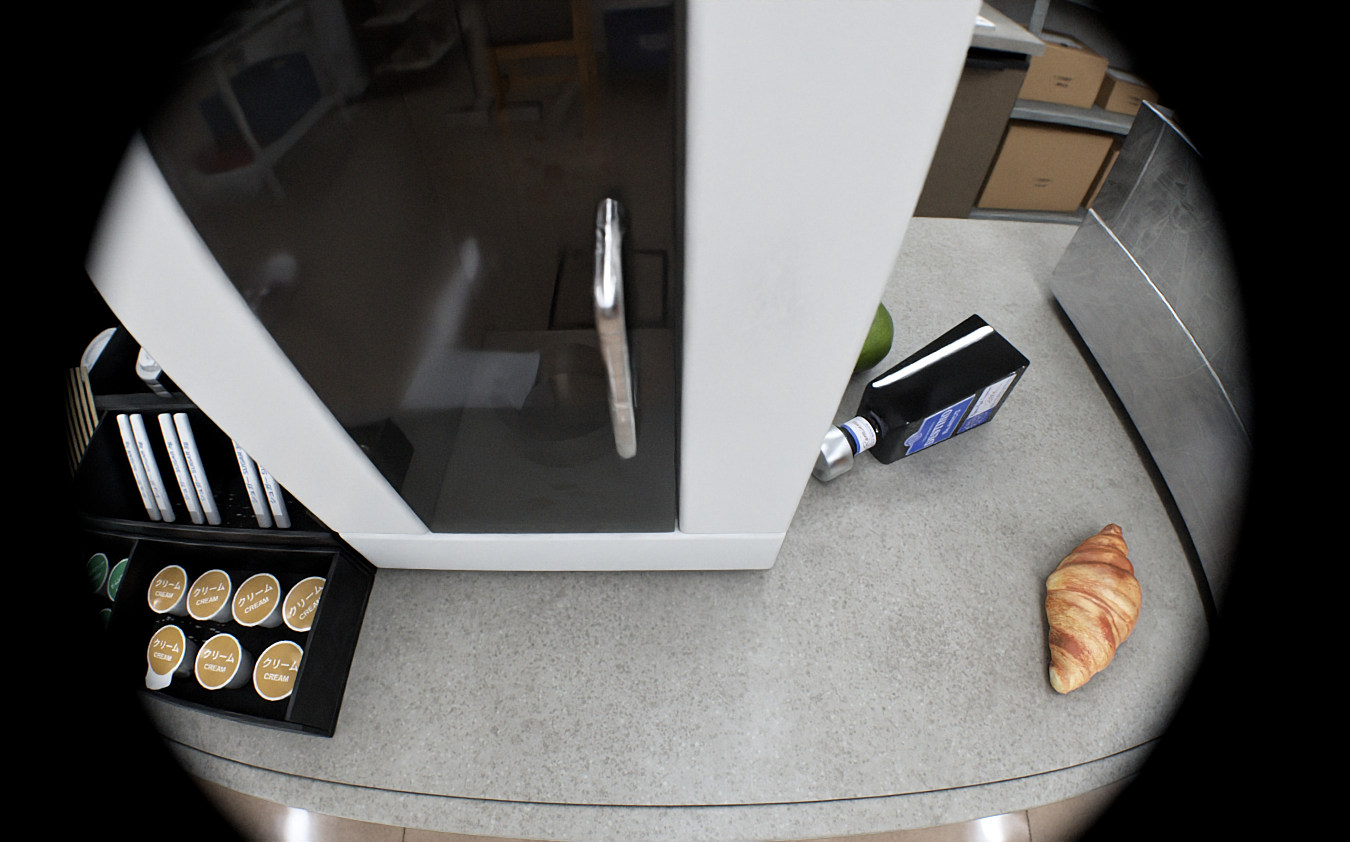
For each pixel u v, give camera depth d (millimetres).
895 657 322
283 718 296
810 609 344
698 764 290
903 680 313
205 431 369
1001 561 358
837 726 299
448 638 336
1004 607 338
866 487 398
